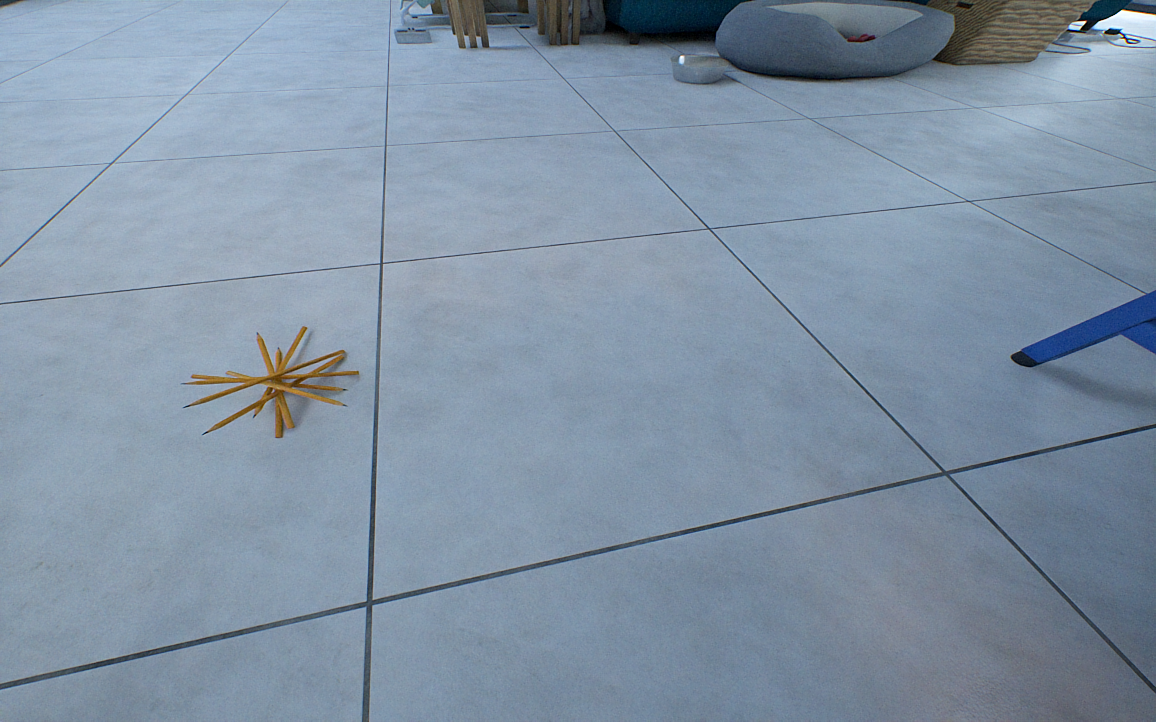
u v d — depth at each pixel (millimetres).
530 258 685
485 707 301
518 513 397
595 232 743
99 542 373
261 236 717
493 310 595
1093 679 317
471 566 364
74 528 381
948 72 1539
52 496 401
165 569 359
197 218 754
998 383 517
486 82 1361
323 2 2393
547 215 781
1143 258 713
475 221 762
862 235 750
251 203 795
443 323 575
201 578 355
